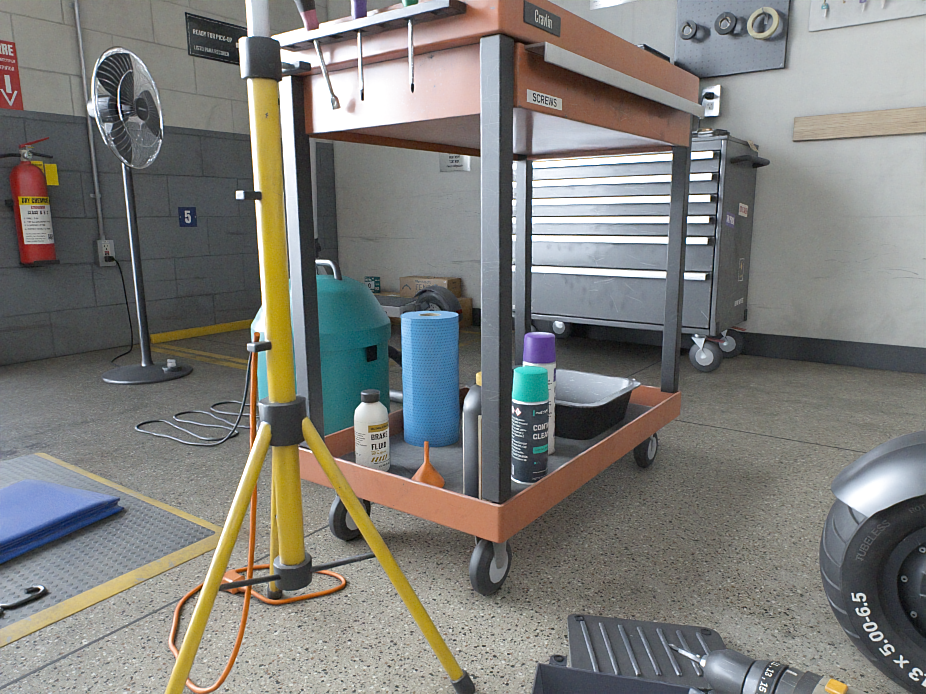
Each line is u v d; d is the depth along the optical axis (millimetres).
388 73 991
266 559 1197
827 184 2609
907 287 2509
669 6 2847
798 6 2570
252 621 1013
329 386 1562
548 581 1116
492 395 945
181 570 1162
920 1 2340
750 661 609
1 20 2679
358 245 4157
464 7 859
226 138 3544
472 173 3573
